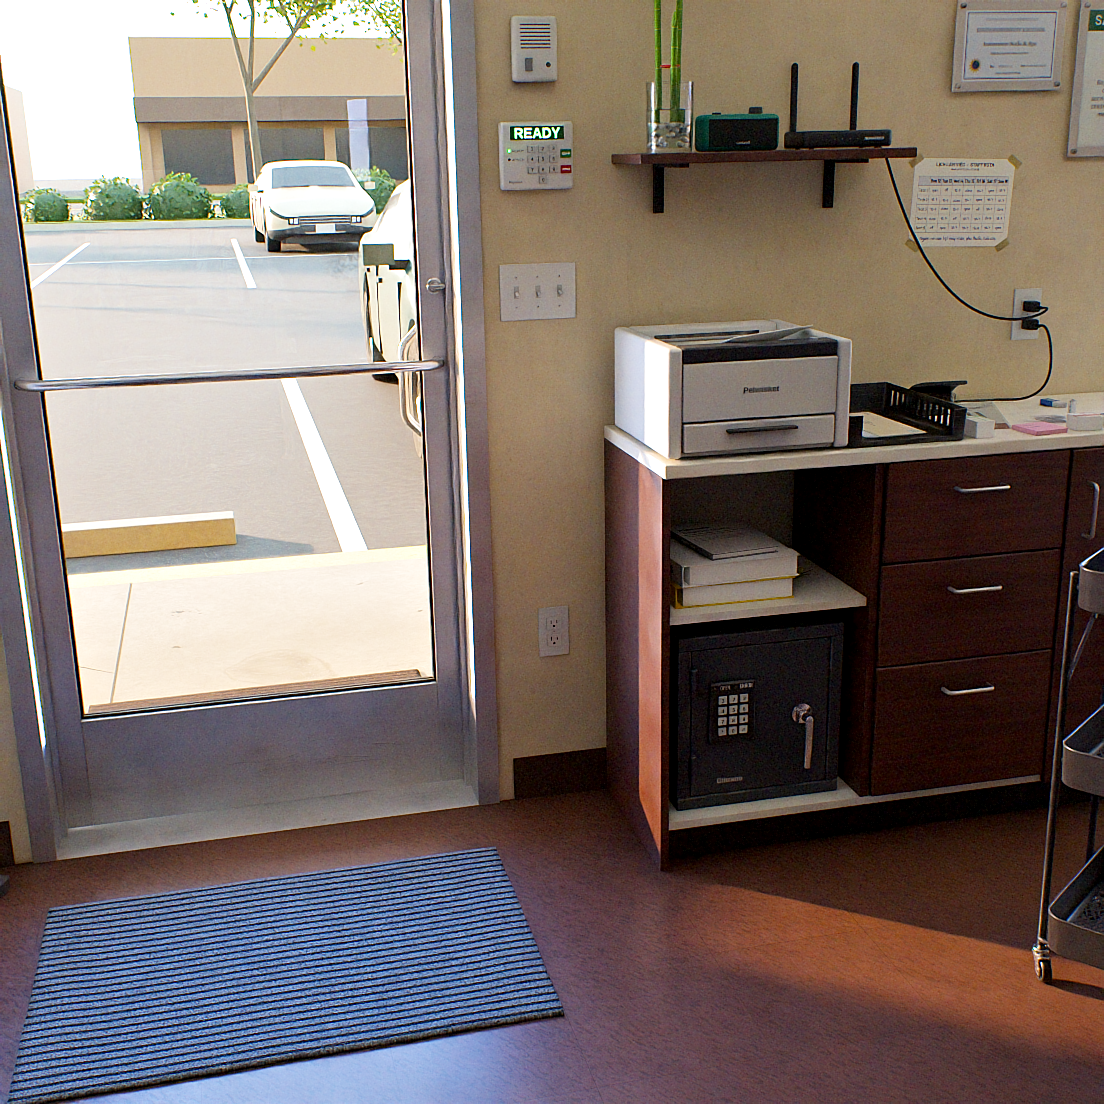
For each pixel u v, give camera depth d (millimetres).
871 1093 2145
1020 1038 2271
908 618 2772
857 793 2887
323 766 3127
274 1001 2399
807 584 2854
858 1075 2187
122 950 2564
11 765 2836
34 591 2836
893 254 2996
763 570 2746
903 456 2665
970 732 2883
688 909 2667
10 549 2709
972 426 2732
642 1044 2270
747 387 2564
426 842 2946
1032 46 2929
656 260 2872
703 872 2802
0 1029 2349
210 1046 2280
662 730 2722
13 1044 2308
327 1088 2180
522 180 2736
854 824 2944
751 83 2819
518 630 3025
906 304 3036
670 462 2576
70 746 2974
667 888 2744
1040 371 3161
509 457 2912
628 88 2762
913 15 2862
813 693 2831
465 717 3146
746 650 2767
